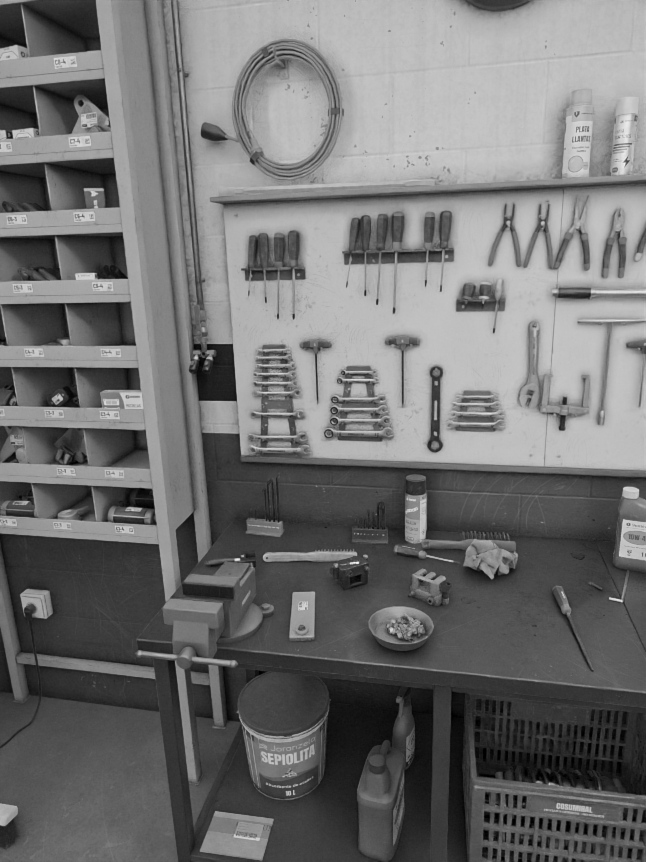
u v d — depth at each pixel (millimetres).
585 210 1637
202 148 1826
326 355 1902
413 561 1819
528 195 1667
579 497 1888
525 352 1781
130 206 1609
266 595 1664
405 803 1840
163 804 2051
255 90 1752
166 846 1905
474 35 1608
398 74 1669
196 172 1849
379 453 1955
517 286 1736
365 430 1943
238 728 2177
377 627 1483
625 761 1847
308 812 1821
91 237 1850
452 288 1772
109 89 1537
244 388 1986
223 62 1749
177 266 1898
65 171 1720
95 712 2474
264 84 1743
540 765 1901
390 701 2232
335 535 2000
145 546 2259
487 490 1940
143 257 1664
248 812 1827
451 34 1618
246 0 1693
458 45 1622
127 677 2450
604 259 1661
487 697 1865
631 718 1804
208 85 1774
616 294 1664
